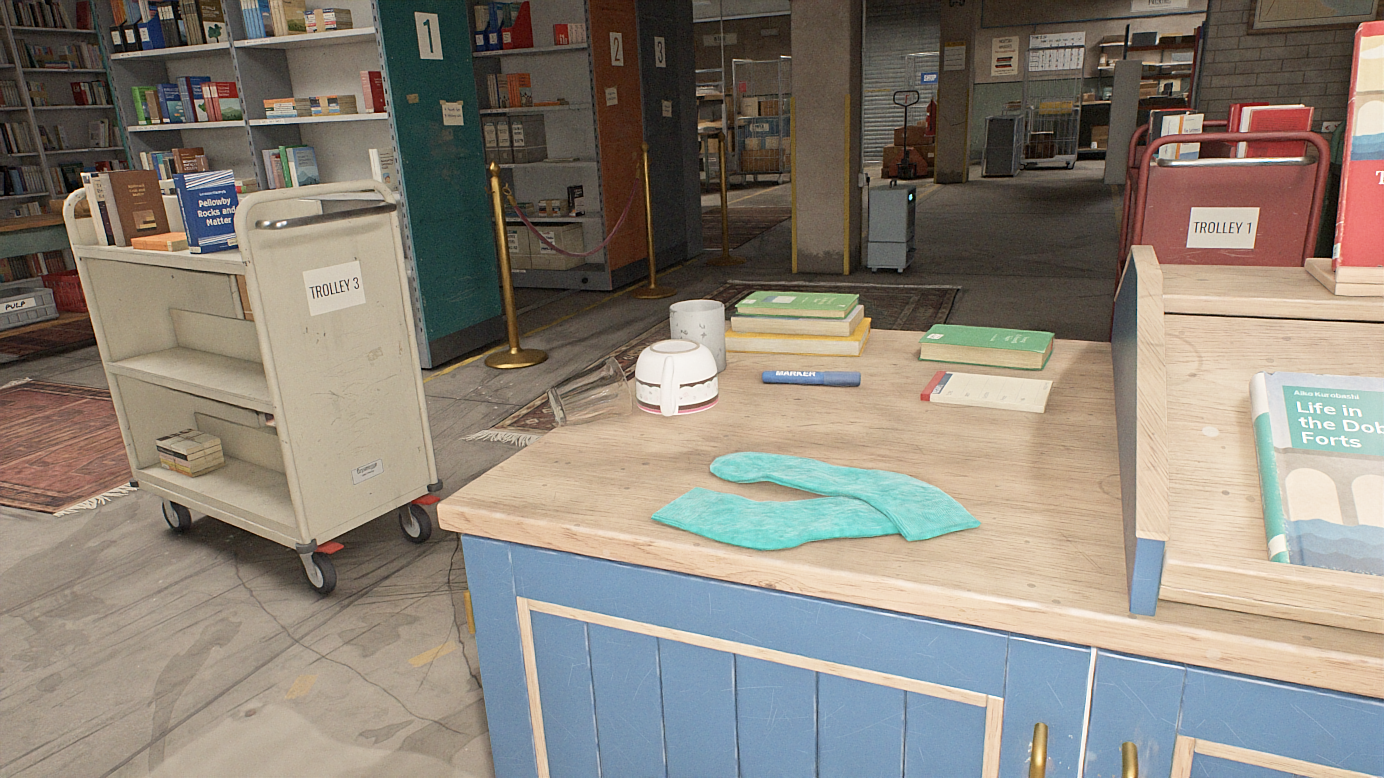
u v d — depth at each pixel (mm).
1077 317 4710
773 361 1325
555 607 884
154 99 4590
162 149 4837
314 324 2161
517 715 955
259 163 4371
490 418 3615
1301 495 639
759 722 829
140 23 4406
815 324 1345
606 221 5775
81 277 2481
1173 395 772
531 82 6025
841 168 5920
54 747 1805
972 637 708
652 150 6299
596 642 882
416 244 4137
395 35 3902
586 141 5995
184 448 2568
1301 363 769
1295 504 635
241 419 2934
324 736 1797
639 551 810
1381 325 783
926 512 794
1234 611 650
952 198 10107
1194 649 634
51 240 4773
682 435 1049
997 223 8090
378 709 1871
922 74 13668
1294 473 654
